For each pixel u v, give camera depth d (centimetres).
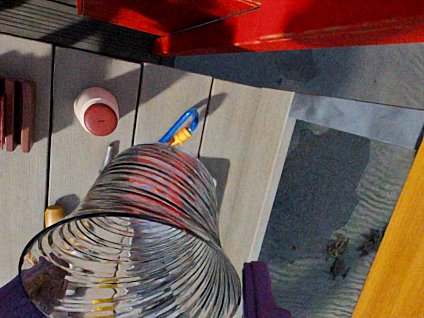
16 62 37.6
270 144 48.9
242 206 55.7
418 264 25.9
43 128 41.3
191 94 47.9
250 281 11.8
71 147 43.5
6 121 35.4
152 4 62.4
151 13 71.6
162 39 108.3
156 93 45.7
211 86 49.5
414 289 26.1
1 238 44.0
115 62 42.0
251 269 12.6
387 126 30.9
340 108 36.6
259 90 52.4
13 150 36.8
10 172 41.5
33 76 38.8
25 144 37.0
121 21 92.3
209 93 49.1
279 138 46.8
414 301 26.0
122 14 80.3
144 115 46.1
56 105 40.9
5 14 101.1
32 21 104.5
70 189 45.4
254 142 53.3
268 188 49.0
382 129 31.4
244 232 54.5
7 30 102.7
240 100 51.6
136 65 43.2
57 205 44.6
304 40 40.7
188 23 75.0
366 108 33.3
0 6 99.9
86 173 45.6
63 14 107.3
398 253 27.5
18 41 37.0
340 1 31.7
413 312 26.1
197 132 50.5
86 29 111.6
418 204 26.2
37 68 38.7
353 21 30.0
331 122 37.7
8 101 34.9
